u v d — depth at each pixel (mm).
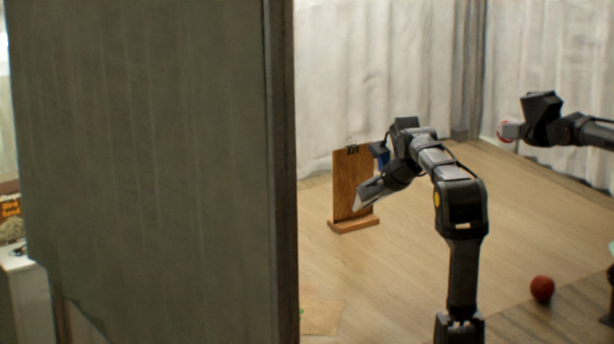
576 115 2321
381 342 2307
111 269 2220
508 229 2775
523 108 2378
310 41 2964
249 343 1741
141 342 2171
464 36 3225
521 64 3131
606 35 2835
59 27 2167
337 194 2752
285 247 1677
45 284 3012
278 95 1567
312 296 2481
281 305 1698
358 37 3030
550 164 3136
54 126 2324
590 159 2998
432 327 2358
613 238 2719
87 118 2121
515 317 2389
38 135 2426
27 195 2589
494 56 3229
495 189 2995
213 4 1612
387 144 3213
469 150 3247
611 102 2889
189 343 1983
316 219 2844
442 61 3242
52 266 2550
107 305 2285
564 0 2930
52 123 2324
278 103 1572
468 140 3321
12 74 2481
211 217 1771
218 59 1642
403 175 2303
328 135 3089
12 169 3364
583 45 2926
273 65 1546
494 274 2564
